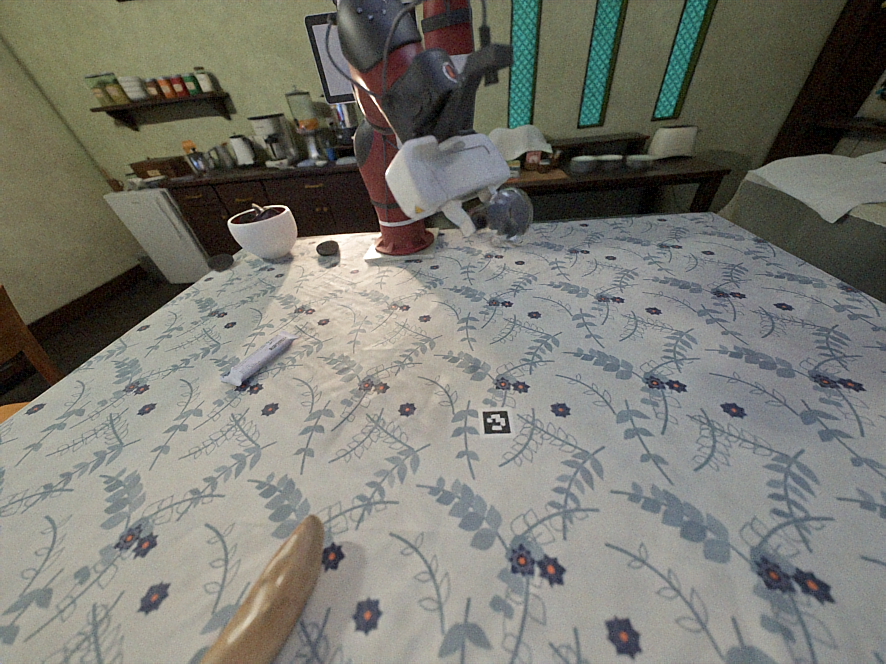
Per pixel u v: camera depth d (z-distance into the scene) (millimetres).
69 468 476
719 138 2285
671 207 2621
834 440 398
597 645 277
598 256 849
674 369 514
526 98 2263
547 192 1926
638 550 328
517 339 611
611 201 2621
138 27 2089
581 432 441
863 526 326
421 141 339
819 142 2101
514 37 2056
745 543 324
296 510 394
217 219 2380
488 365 563
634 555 325
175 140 2529
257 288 894
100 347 2166
